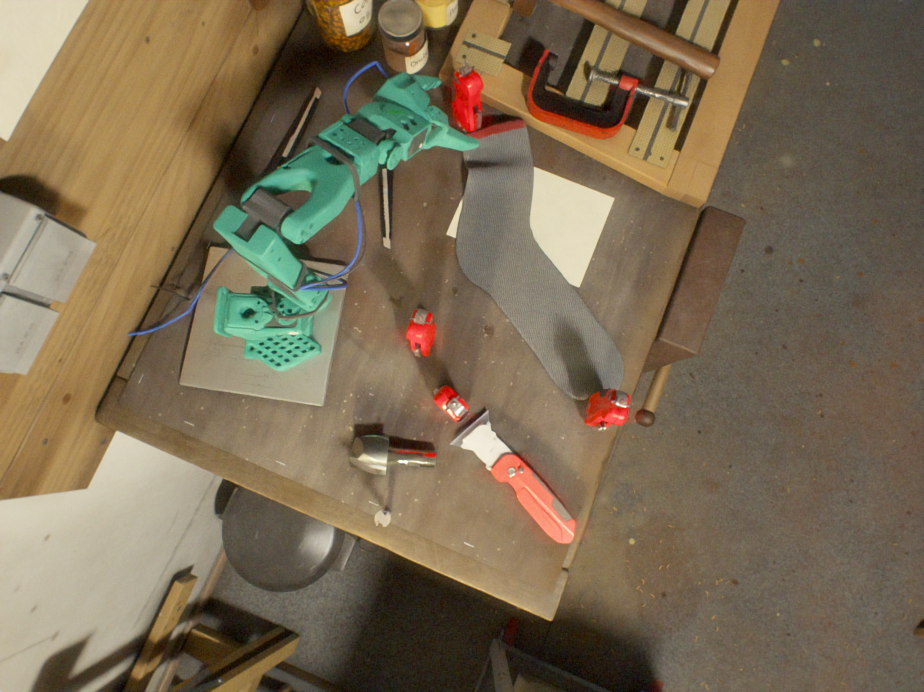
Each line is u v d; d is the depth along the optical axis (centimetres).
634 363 71.2
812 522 153.5
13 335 47.7
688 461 155.9
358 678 147.1
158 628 118.8
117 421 70.0
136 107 58.3
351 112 76.2
